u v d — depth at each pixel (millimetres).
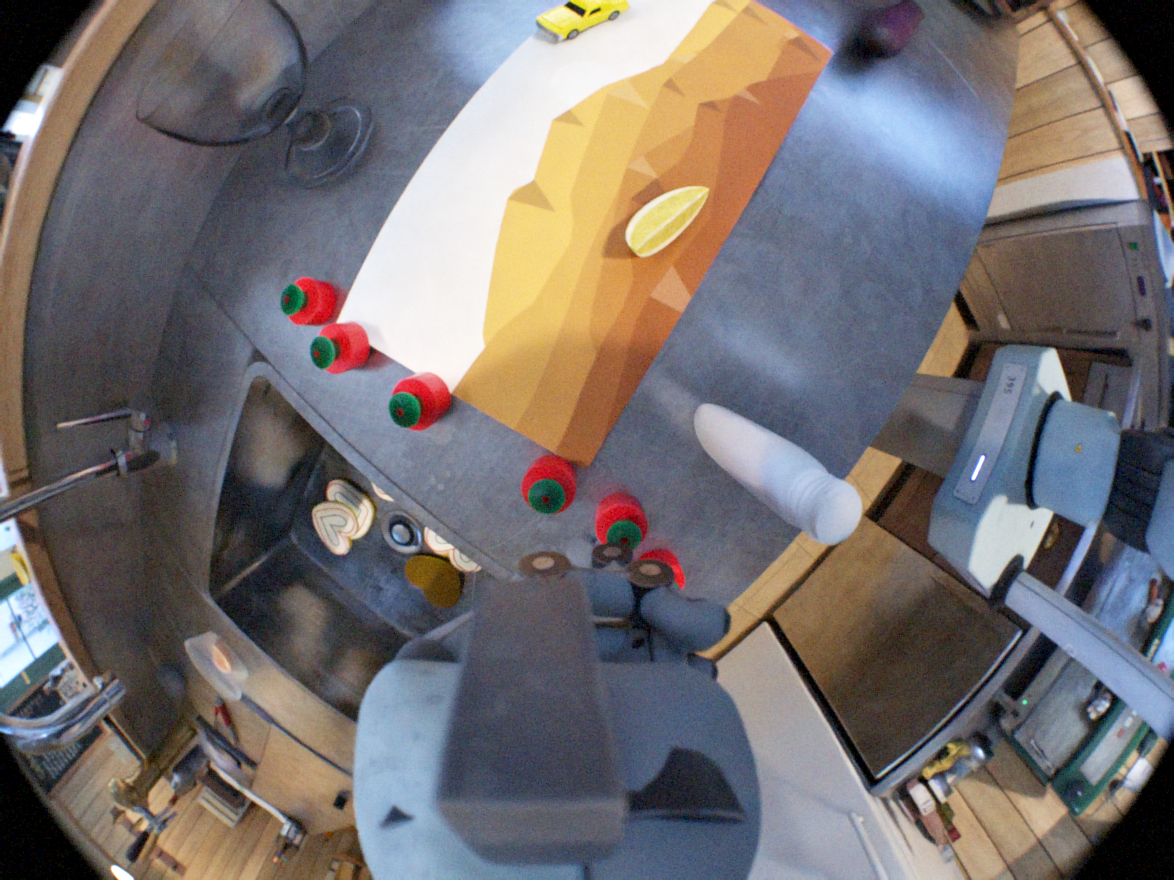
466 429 239
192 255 198
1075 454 159
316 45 148
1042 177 314
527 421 234
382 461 243
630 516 231
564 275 215
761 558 262
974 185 185
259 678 313
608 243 210
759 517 254
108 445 178
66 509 117
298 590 418
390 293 214
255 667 308
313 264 211
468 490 248
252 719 331
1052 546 415
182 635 311
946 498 296
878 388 234
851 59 165
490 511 251
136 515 252
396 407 197
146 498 255
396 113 186
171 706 392
